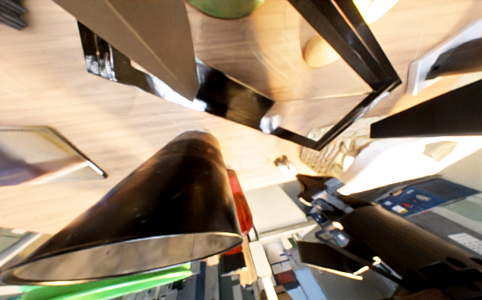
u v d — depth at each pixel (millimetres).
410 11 146
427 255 76
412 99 249
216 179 82
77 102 143
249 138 235
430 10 149
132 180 62
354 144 165
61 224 311
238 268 110
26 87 126
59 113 147
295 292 2681
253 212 1146
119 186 60
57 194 237
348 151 178
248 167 300
